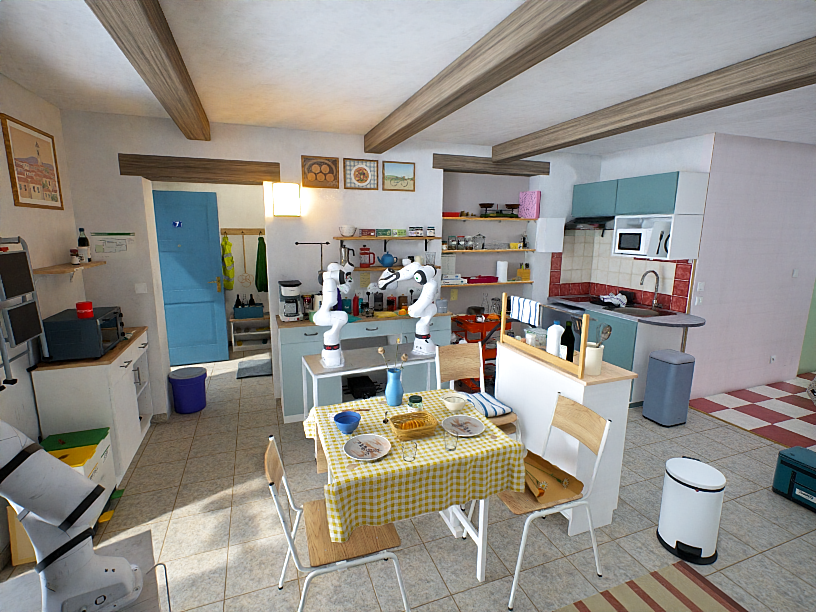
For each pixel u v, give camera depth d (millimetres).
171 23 1701
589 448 1977
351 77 2300
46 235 2651
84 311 2462
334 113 3023
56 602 997
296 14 1624
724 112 2945
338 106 2849
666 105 2422
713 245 3780
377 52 1971
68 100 2746
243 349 5602
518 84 2397
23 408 2282
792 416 3707
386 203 3905
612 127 2788
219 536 2231
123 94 2616
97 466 2305
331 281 2966
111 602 1071
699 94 2242
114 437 2570
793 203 4084
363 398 3744
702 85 2225
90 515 971
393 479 1580
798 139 3805
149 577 1164
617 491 2314
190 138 3202
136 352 3047
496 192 4502
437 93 2242
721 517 2399
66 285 2887
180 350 4930
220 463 2921
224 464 2909
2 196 2207
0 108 2237
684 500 2081
